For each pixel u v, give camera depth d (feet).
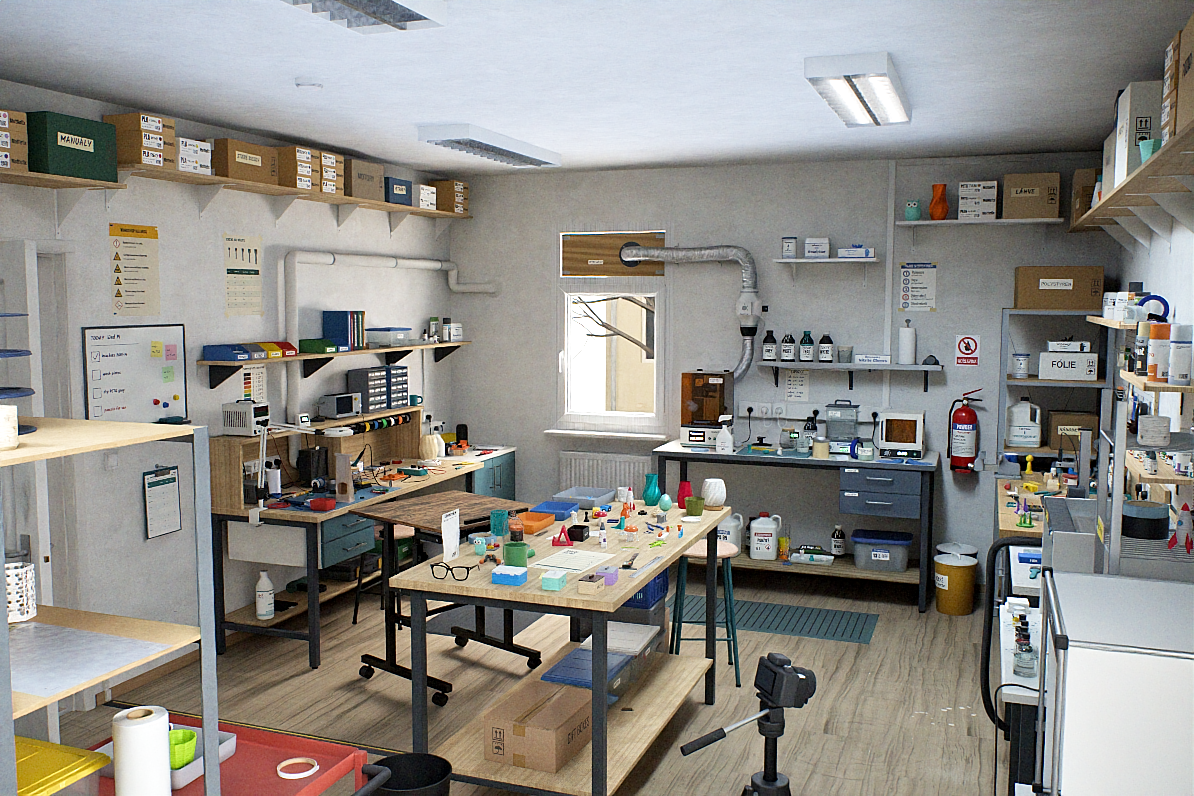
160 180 16.442
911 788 13.045
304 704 15.687
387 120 16.961
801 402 22.668
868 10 10.360
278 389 19.373
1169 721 5.843
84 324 15.158
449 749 12.461
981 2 10.060
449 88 14.329
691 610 20.381
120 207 15.706
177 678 16.730
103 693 15.680
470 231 25.076
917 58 12.443
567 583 11.451
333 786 13.066
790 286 22.533
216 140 16.720
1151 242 15.924
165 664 16.864
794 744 14.327
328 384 20.839
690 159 21.733
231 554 17.719
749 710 15.503
